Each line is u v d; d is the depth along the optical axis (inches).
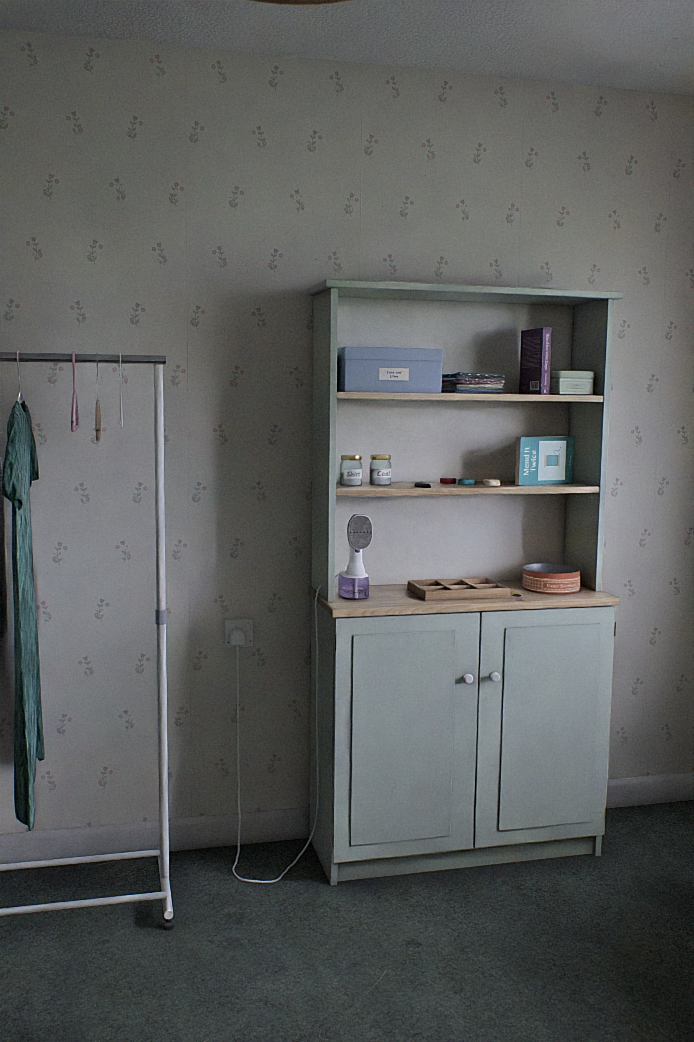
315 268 117.50
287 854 121.05
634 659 134.67
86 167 109.91
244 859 119.60
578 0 96.79
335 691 109.77
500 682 114.55
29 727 96.59
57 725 116.84
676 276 129.06
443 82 118.43
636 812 134.62
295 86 114.31
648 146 125.84
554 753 117.26
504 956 99.38
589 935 103.46
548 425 125.84
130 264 112.34
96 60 108.78
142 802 120.50
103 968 96.40
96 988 93.12
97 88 109.16
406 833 113.87
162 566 106.28
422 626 111.32
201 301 114.77
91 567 115.51
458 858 117.85
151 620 117.99
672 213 127.81
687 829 129.42
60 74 108.07
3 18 103.18
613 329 127.82
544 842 120.43
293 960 98.23
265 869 117.13
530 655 114.88
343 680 109.83
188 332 114.85
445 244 120.99
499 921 106.06
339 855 112.35
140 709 119.01
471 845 116.29
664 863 119.81
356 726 110.72
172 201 112.60
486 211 121.73
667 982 95.19
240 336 116.36
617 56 112.45
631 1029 87.98
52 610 115.04
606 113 123.92
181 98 111.43
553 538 127.99
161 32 106.77
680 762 138.54
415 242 120.05
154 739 119.89
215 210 113.87
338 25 104.18
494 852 118.93
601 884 114.44
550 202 123.59
